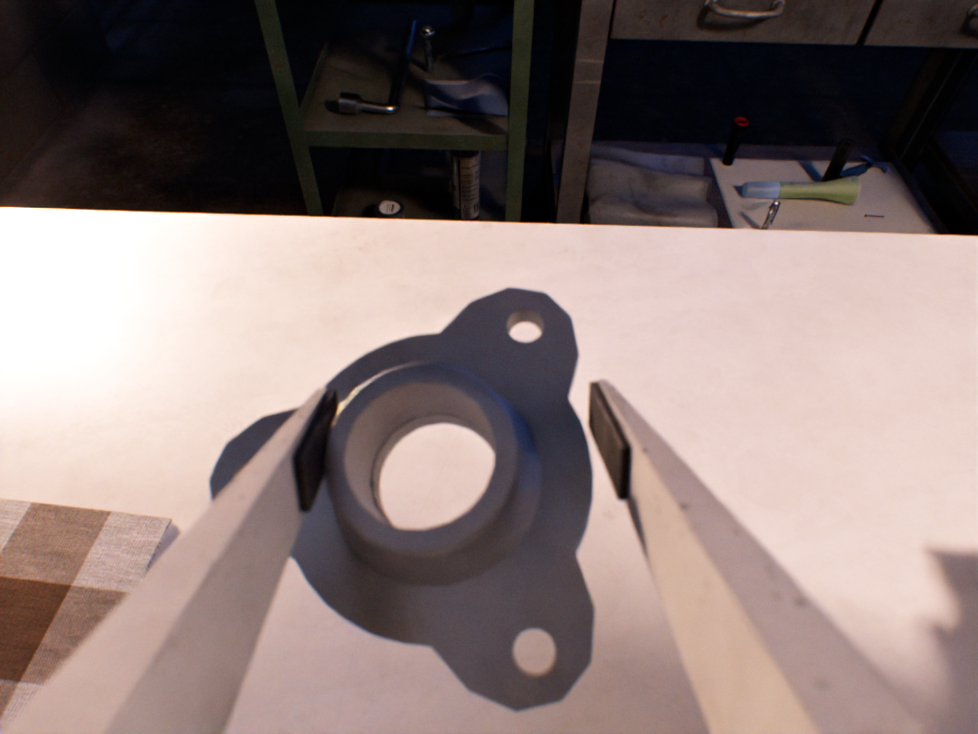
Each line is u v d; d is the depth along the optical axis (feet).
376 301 1.638
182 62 7.758
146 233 1.790
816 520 1.276
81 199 6.041
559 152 5.749
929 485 1.330
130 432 1.377
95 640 0.221
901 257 1.784
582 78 3.771
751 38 3.572
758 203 5.324
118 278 1.674
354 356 1.522
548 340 0.517
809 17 3.482
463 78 4.629
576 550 0.457
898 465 1.359
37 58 6.612
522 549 0.459
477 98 4.272
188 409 1.417
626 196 4.913
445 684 1.074
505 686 0.428
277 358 1.514
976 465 1.363
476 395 0.427
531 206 6.099
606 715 1.049
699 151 5.800
